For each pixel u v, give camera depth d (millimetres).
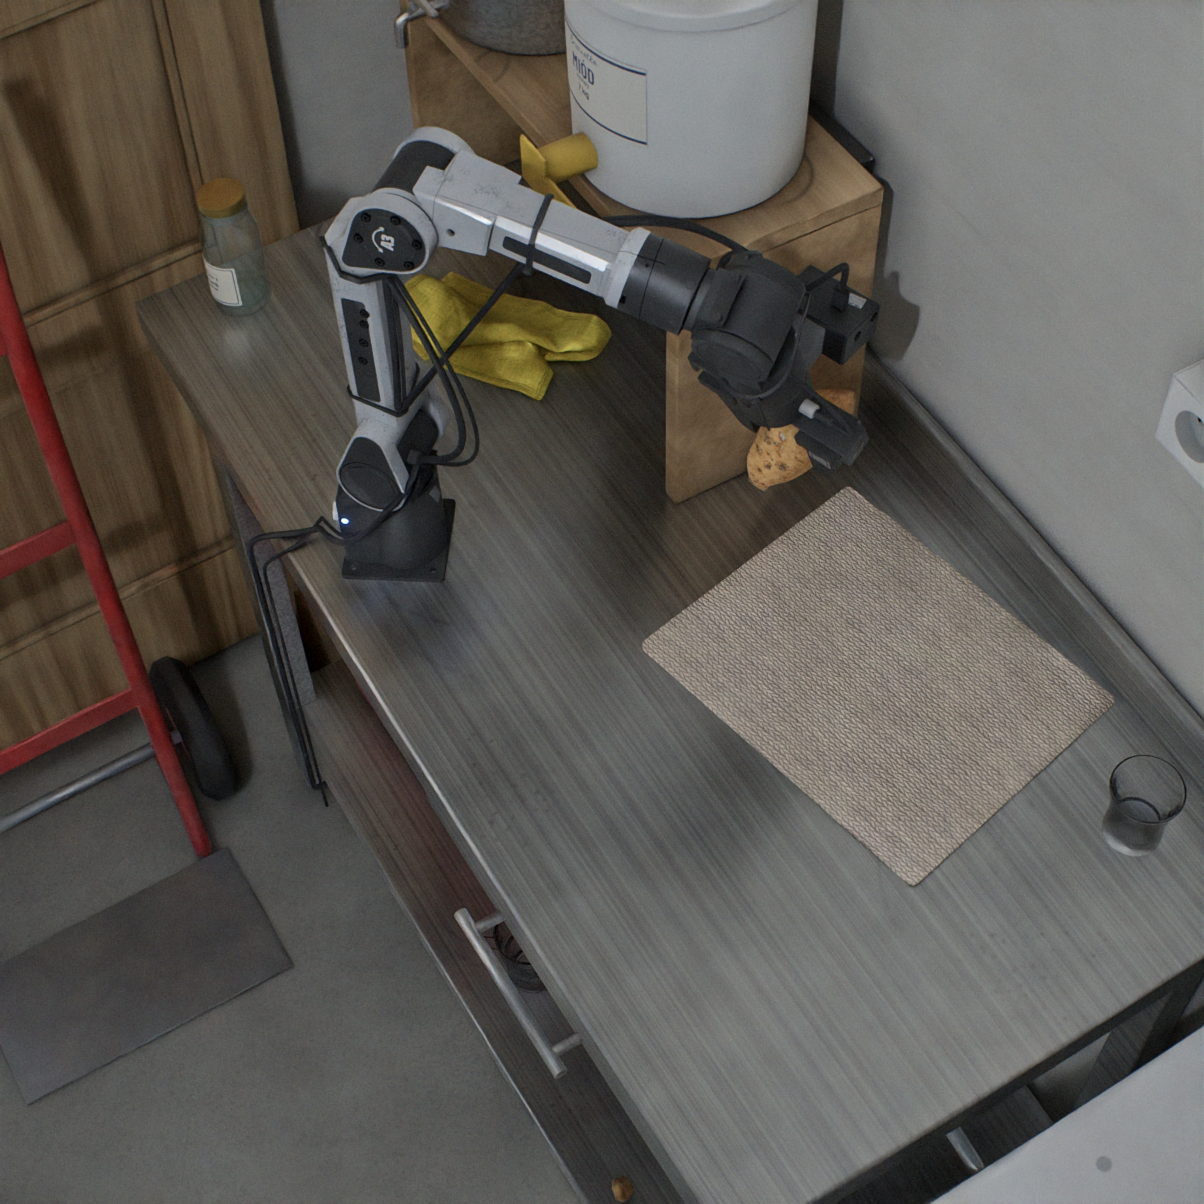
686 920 1486
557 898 1496
